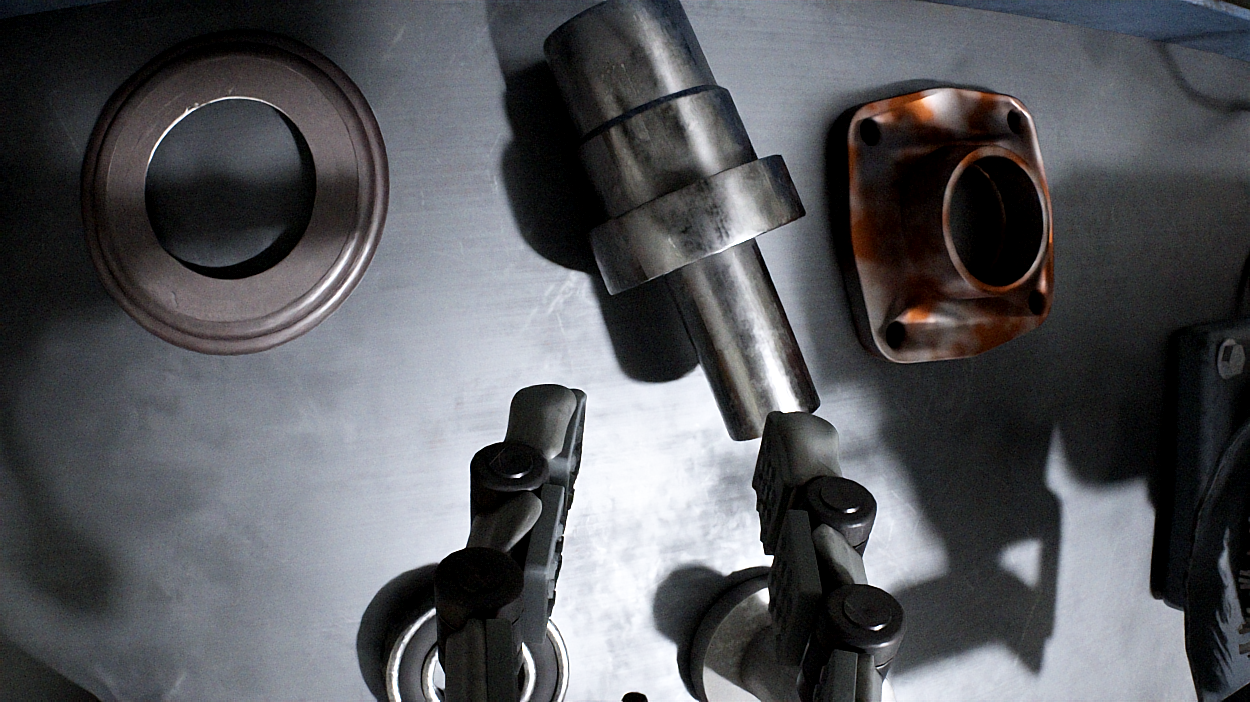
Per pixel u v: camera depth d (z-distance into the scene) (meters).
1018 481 0.396
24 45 0.235
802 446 0.167
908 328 0.352
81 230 0.250
